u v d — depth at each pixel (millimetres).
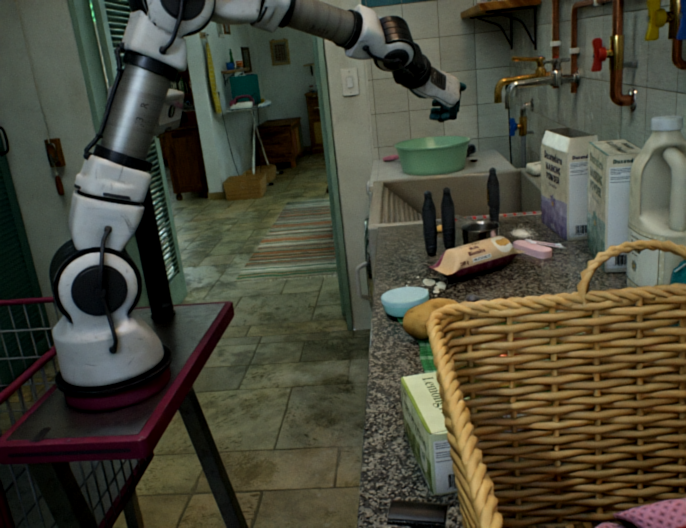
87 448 906
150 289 1304
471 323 556
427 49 2901
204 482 2248
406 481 691
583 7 1738
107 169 930
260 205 6475
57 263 952
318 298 3841
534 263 1302
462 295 1177
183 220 6179
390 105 2987
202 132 6803
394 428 789
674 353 562
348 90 2978
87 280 934
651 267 1031
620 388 568
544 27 2189
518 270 1272
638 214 1045
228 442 2471
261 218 5934
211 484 1485
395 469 712
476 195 2358
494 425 579
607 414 571
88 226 934
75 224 933
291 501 2106
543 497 591
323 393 2755
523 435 577
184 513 2102
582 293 551
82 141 3145
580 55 1799
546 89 2227
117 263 953
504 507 594
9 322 3099
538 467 587
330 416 2575
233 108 7030
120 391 977
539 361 567
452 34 2875
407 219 2117
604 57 1396
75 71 3044
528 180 2184
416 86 1204
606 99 1606
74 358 960
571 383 569
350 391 2748
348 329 3342
